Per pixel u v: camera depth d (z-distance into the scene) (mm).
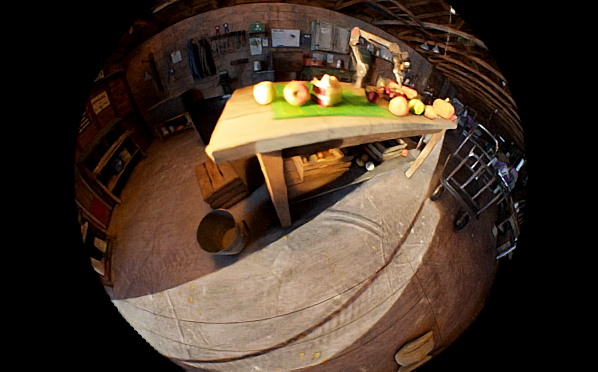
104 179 568
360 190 1098
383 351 232
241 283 598
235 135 250
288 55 1855
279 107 355
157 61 964
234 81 2067
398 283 559
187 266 600
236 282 597
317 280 636
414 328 285
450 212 865
